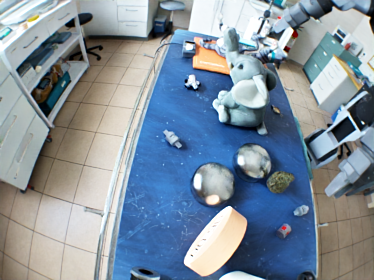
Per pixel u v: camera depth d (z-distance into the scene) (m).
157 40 2.103
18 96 0.671
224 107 0.521
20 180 0.772
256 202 0.452
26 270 0.646
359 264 1.054
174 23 2.242
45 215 0.890
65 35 1.088
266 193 0.471
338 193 0.320
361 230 1.263
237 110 0.510
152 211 0.394
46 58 0.947
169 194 0.423
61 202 0.969
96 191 1.071
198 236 0.383
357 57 1.683
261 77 0.403
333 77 1.736
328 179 1.503
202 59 0.704
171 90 0.595
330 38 1.794
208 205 0.403
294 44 2.264
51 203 0.943
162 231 0.376
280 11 1.425
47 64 0.944
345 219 1.302
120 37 1.973
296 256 0.388
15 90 0.633
